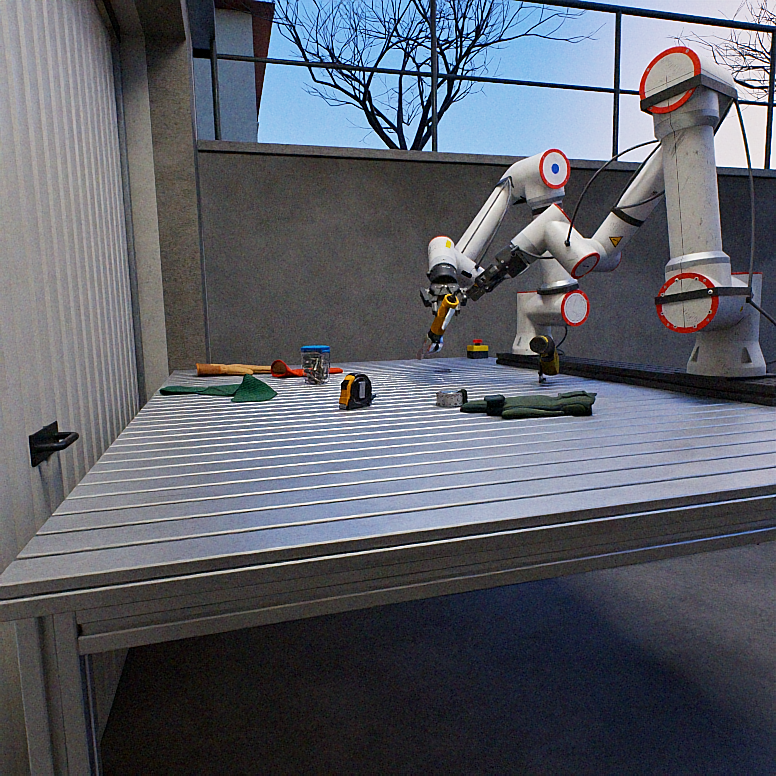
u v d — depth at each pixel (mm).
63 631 443
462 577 534
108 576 441
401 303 3136
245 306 2926
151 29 2136
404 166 3054
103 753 1390
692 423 951
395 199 3062
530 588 2170
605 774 1291
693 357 1265
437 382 1615
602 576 2254
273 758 1362
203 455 809
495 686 1605
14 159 1039
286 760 1354
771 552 2436
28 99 1147
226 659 1763
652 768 1304
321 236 2984
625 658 1719
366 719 1486
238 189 2853
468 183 3156
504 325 3310
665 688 1579
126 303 2113
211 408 1239
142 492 648
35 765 448
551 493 606
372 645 1819
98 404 1597
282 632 1907
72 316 1383
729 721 1447
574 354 3450
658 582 2193
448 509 560
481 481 651
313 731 1447
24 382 1033
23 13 1136
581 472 679
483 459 749
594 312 3452
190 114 2259
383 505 576
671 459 726
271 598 495
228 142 2798
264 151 2845
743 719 1453
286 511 566
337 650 1797
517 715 1487
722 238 3628
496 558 541
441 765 1328
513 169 1824
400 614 2004
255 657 1770
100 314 1669
